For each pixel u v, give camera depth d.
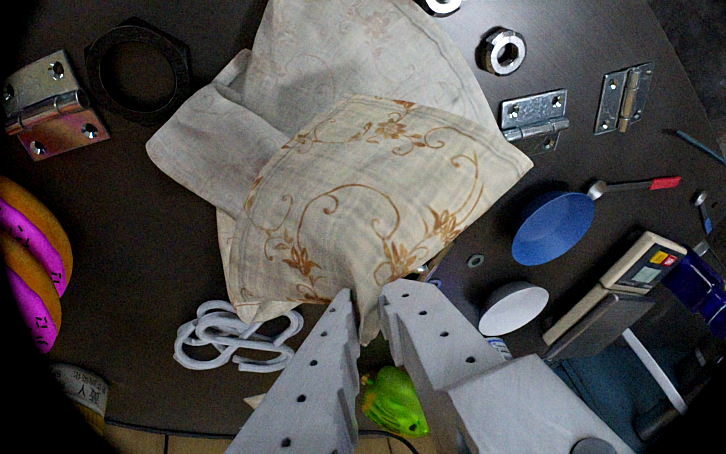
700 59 0.707
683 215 0.377
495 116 0.221
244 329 0.262
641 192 0.319
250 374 0.323
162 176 0.186
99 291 0.219
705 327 1.393
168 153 0.152
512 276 0.338
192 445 0.391
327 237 0.101
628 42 0.215
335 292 0.108
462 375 0.064
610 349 0.909
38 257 0.156
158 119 0.160
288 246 0.111
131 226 0.198
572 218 0.297
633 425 0.636
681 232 0.402
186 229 0.210
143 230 0.202
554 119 0.228
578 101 0.232
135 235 0.202
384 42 0.163
